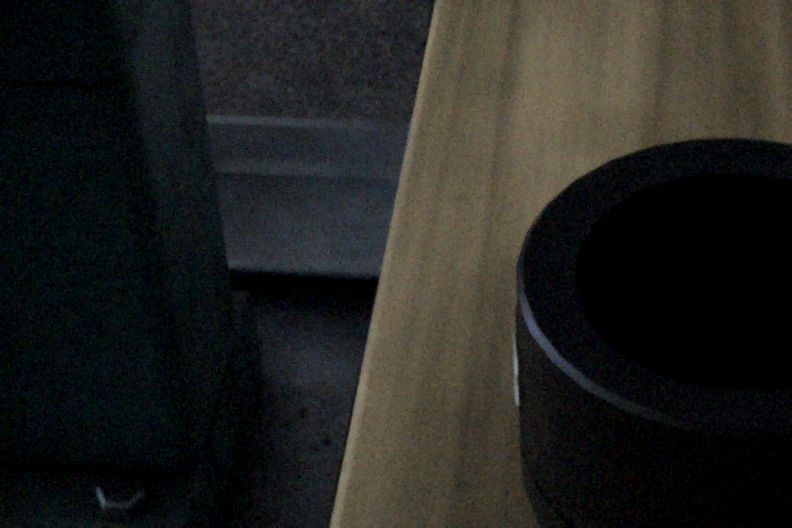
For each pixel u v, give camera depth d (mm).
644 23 331
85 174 611
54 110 596
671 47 326
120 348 660
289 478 762
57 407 683
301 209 873
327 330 820
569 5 336
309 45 2514
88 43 571
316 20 2553
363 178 886
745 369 263
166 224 636
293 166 892
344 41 2516
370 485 260
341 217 868
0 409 687
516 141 310
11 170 614
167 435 685
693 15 332
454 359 276
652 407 223
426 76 324
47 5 564
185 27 648
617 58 325
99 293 644
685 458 224
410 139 313
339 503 258
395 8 2563
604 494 235
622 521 236
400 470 261
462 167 306
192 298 675
